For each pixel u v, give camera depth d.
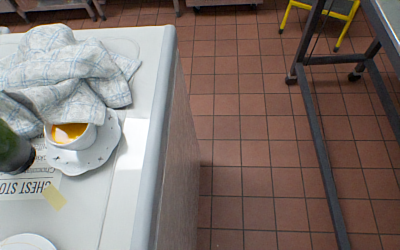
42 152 0.451
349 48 1.598
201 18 1.856
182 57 1.686
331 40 1.644
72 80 0.425
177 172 0.618
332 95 1.443
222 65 1.622
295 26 1.733
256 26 1.766
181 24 1.844
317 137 1.110
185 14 1.894
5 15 2.110
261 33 1.729
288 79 1.457
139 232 0.371
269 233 1.130
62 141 0.395
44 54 0.434
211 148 1.354
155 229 0.411
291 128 1.368
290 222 1.143
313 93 1.461
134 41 0.565
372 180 1.197
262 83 1.527
